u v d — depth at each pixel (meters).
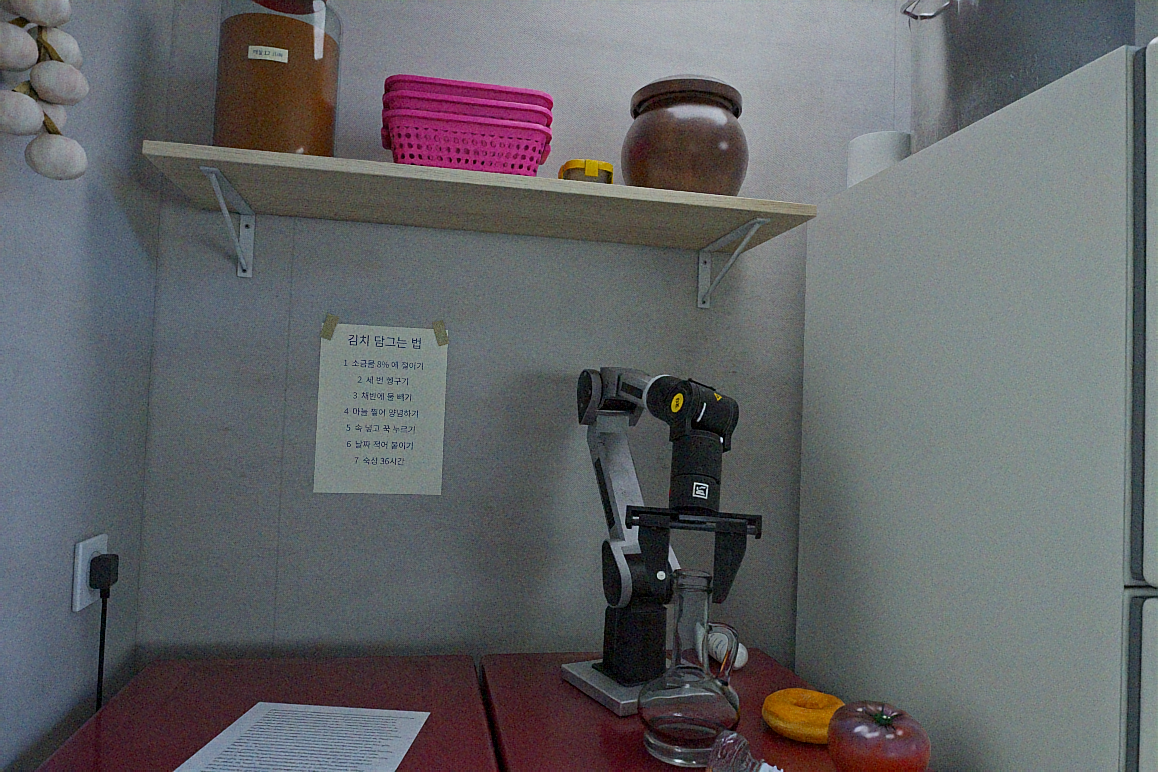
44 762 0.756
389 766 0.778
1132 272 0.729
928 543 0.997
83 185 0.924
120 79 1.017
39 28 0.705
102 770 0.743
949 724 0.940
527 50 1.320
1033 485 0.830
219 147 0.962
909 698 1.019
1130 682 0.710
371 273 1.258
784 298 1.400
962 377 0.948
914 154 1.061
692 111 1.133
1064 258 0.802
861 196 1.189
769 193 1.401
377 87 1.269
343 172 0.994
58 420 0.888
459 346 1.282
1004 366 0.880
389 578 1.249
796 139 1.414
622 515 1.073
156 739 0.818
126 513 1.113
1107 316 0.747
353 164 0.994
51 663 0.893
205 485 1.199
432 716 0.915
